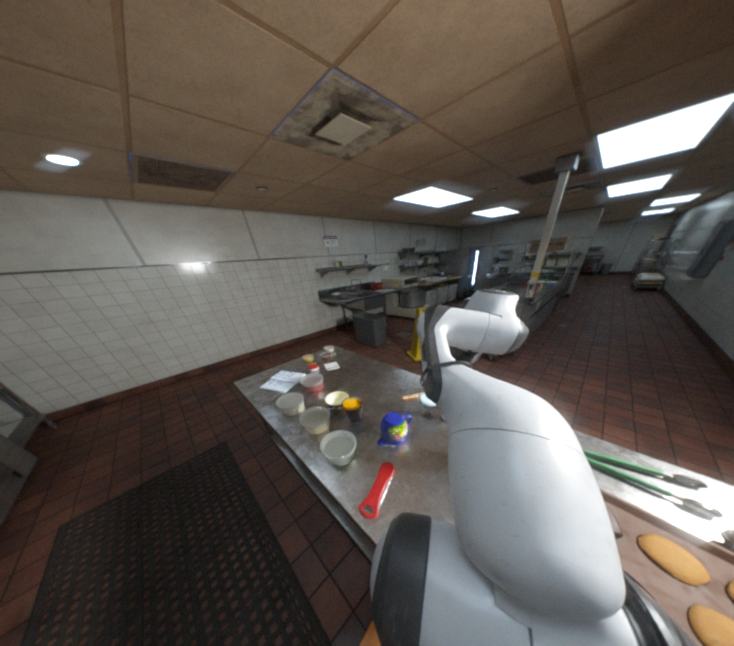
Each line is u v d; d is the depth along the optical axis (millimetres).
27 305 1916
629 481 598
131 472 1573
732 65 991
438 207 3539
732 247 3118
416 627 149
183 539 1149
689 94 1173
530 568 124
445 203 3281
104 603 947
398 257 5083
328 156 1552
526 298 2464
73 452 1799
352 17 676
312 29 702
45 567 1082
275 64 813
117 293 2256
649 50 878
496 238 6176
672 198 4382
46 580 1031
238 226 2790
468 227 6535
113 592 975
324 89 945
